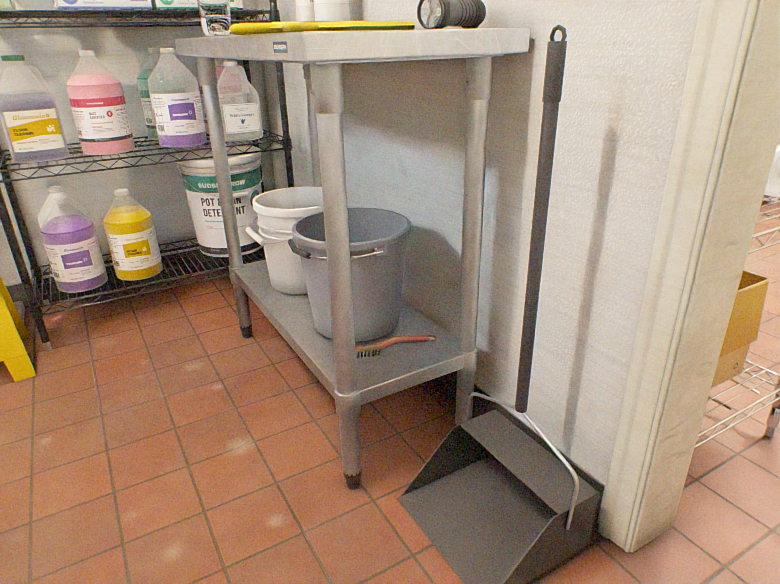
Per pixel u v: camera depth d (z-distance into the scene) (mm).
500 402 1075
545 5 913
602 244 924
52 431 1392
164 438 1358
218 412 1448
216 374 1614
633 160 837
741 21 659
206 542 1073
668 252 809
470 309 1165
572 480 1025
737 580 974
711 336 876
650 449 927
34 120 1563
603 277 939
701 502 1137
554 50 756
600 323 968
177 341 1798
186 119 1751
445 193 1286
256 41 911
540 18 928
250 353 1718
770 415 1297
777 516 1100
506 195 1104
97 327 1899
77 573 1016
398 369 1162
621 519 1021
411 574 999
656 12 753
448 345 1248
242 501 1166
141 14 1728
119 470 1259
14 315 1773
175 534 1092
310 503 1157
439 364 1182
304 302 1469
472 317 1174
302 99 1898
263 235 1464
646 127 806
